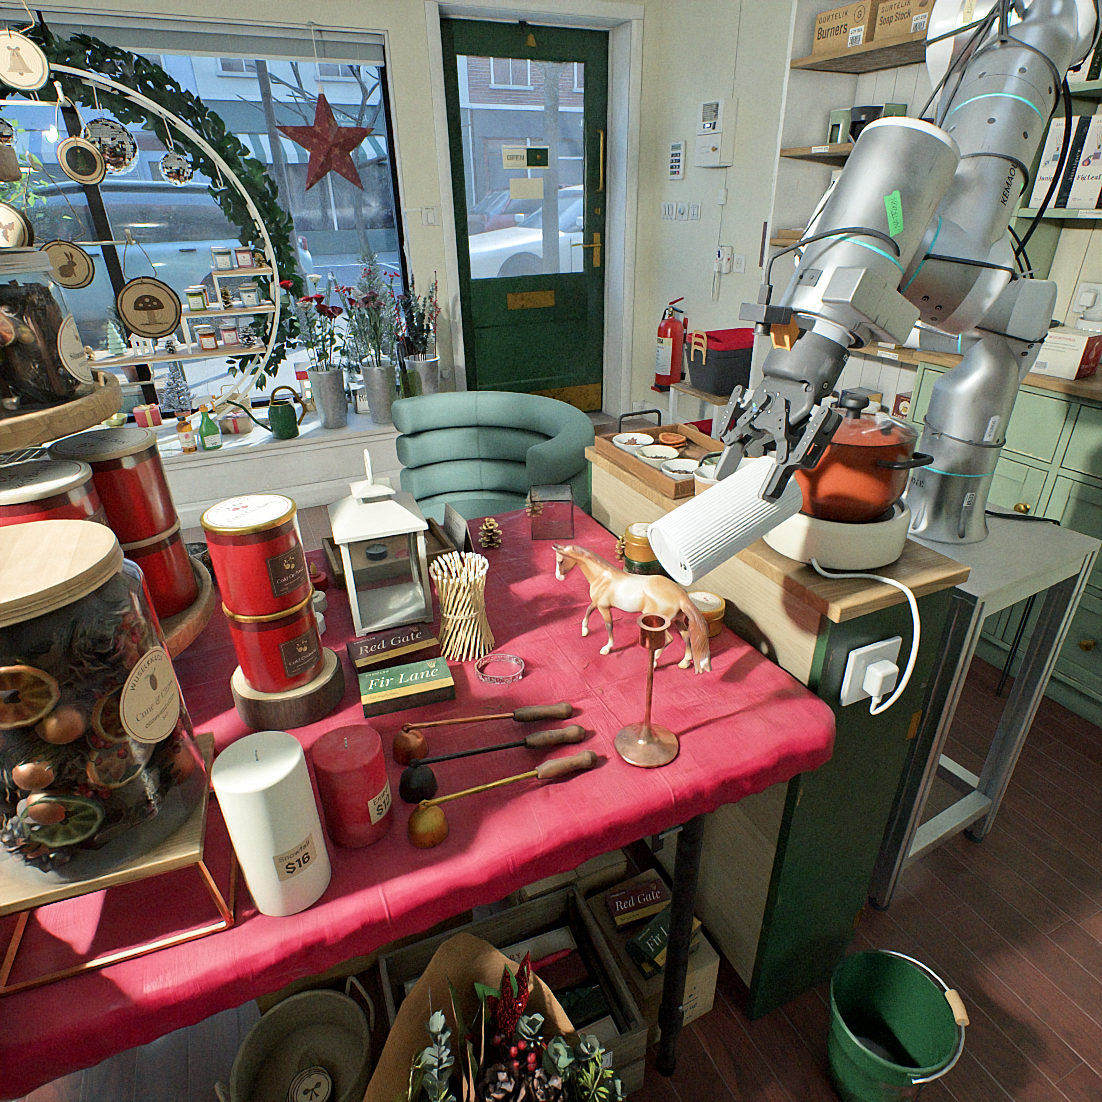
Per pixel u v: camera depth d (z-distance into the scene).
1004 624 2.032
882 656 0.894
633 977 1.147
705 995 1.208
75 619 0.505
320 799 0.722
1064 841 1.553
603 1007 1.142
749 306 0.667
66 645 0.490
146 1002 0.549
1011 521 1.292
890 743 1.020
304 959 0.598
